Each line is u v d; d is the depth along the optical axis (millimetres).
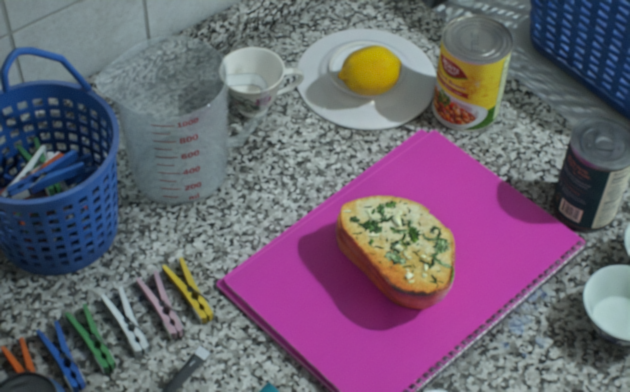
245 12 1243
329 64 1234
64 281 1059
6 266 1068
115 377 994
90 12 1109
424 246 1011
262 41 1279
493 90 1158
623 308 1046
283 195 1134
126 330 1014
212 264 1077
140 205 1121
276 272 1059
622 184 1066
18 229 994
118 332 1025
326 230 1093
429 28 1301
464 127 1193
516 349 1026
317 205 1127
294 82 1198
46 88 1049
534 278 1057
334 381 981
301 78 1189
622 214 1131
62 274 1062
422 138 1175
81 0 1092
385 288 1012
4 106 1046
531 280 1055
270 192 1136
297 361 1011
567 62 1315
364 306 1034
